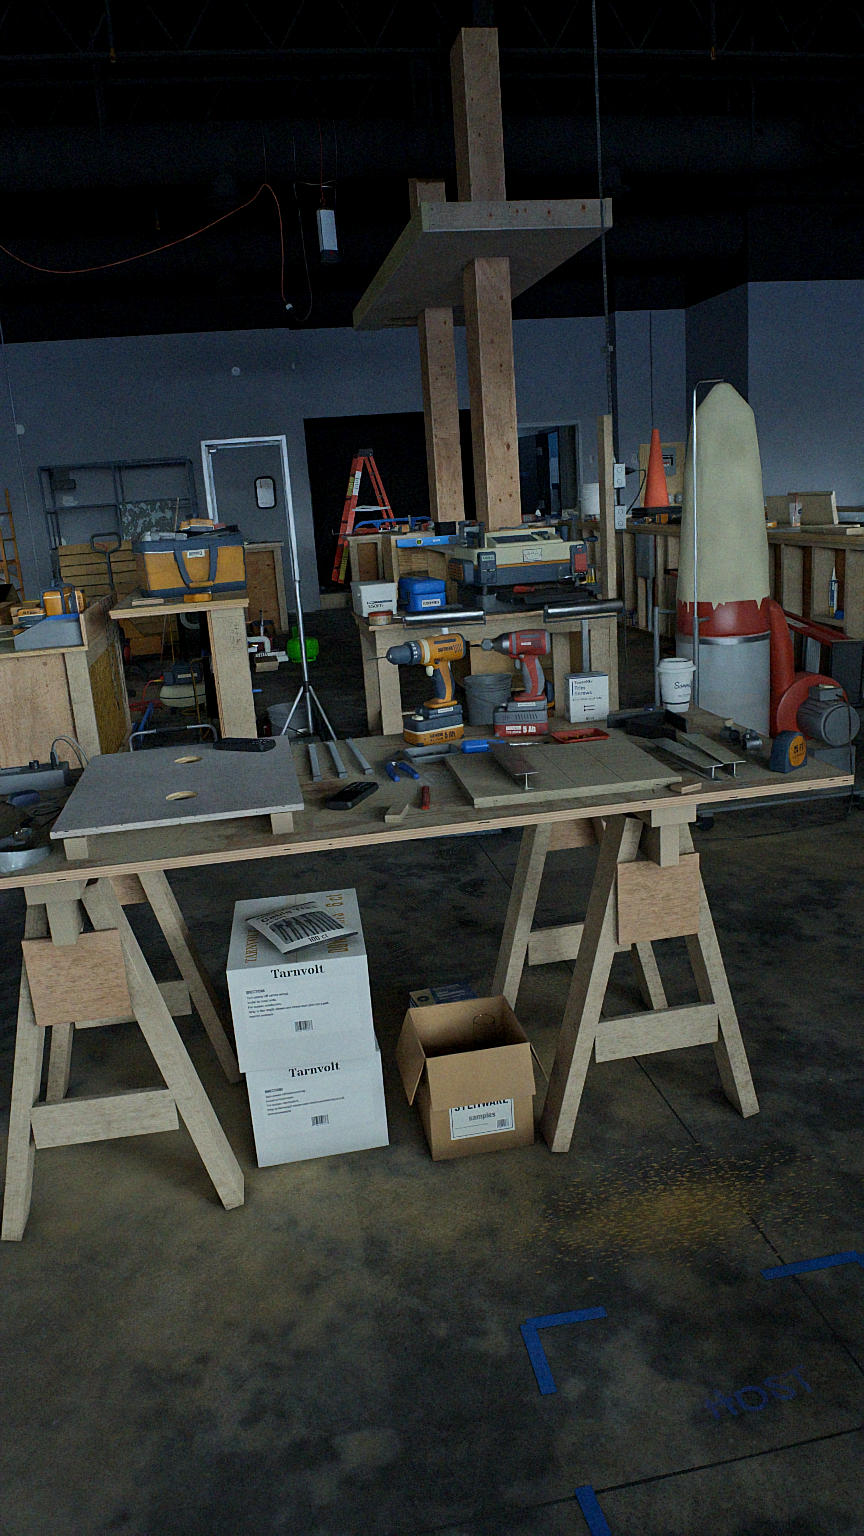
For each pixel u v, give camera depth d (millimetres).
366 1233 1975
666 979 2896
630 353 12793
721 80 8441
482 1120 2173
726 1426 1506
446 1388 1612
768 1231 1899
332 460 14642
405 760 2307
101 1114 1969
